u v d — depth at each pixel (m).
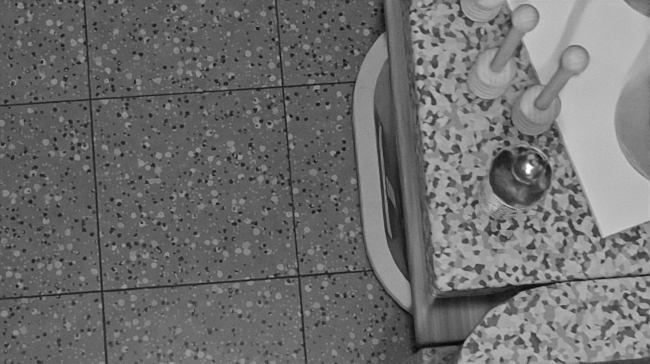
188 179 1.704
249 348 1.675
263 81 1.730
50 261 1.677
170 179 1.702
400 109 1.260
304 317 1.685
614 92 0.830
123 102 1.714
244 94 1.725
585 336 0.809
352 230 1.706
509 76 0.804
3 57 1.715
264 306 1.684
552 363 0.805
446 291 0.813
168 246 1.689
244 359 1.672
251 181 1.708
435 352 1.118
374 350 1.683
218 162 1.709
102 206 1.692
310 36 1.742
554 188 0.822
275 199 1.706
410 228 1.243
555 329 0.808
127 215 1.692
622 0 0.840
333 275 1.695
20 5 1.727
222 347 1.673
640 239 0.820
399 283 1.496
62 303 1.670
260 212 1.702
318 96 1.730
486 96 0.825
